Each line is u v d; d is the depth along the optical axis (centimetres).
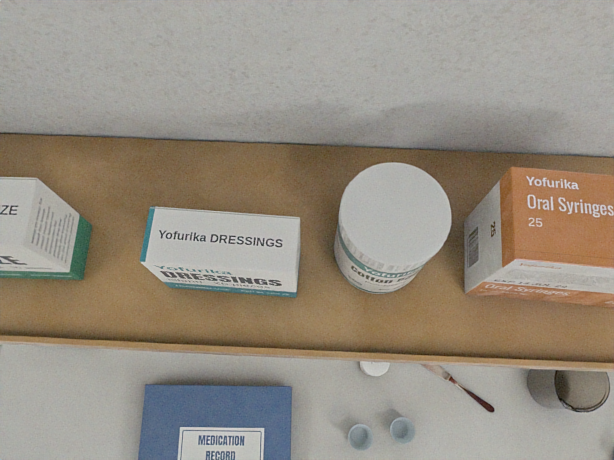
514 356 49.3
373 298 51.2
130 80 47.3
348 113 51.0
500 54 41.5
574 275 41.4
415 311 50.7
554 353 49.4
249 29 40.1
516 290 47.8
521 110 49.1
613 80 44.0
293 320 50.5
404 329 50.2
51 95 50.3
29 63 45.5
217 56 43.5
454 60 42.5
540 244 39.4
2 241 40.6
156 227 43.1
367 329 50.2
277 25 39.6
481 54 41.7
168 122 54.3
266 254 42.3
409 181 42.7
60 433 93.6
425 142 55.8
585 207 40.4
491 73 43.9
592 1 35.7
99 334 50.1
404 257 40.6
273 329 50.2
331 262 52.4
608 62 41.8
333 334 50.0
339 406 95.1
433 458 92.2
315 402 95.4
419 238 41.1
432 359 48.1
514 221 40.0
